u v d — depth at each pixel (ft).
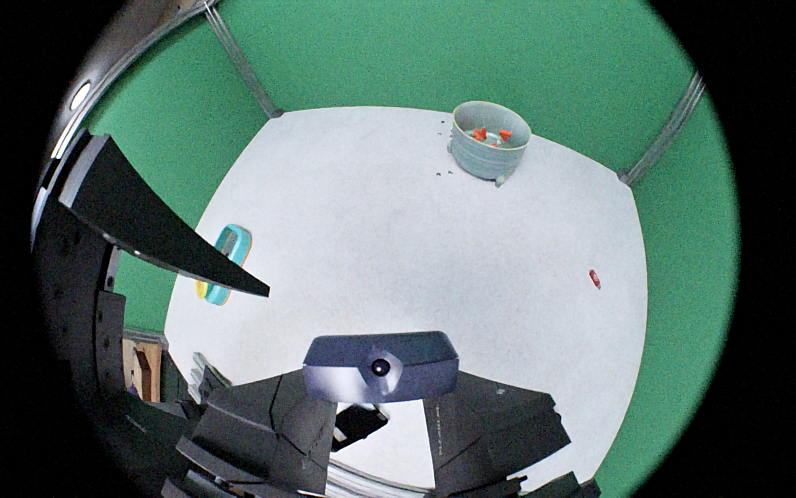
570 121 1.172
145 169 0.975
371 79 1.677
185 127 1.283
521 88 1.190
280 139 2.101
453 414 0.165
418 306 1.160
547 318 0.969
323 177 1.680
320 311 1.237
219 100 1.545
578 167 1.326
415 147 1.647
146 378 1.017
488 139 1.456
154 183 1.137
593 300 0.913
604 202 1.147
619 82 0.499
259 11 0.859
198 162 1.633
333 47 1.361
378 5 0.885
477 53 1.083
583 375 0.730
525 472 0.509
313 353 0.167
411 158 1.602
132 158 0.772
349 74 1.665
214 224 1.771
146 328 1.099
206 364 1.124
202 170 1.725
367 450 0.820
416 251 1.293
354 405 0.930
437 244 1.288
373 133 1.809
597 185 1.220
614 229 1.039
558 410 0.684
